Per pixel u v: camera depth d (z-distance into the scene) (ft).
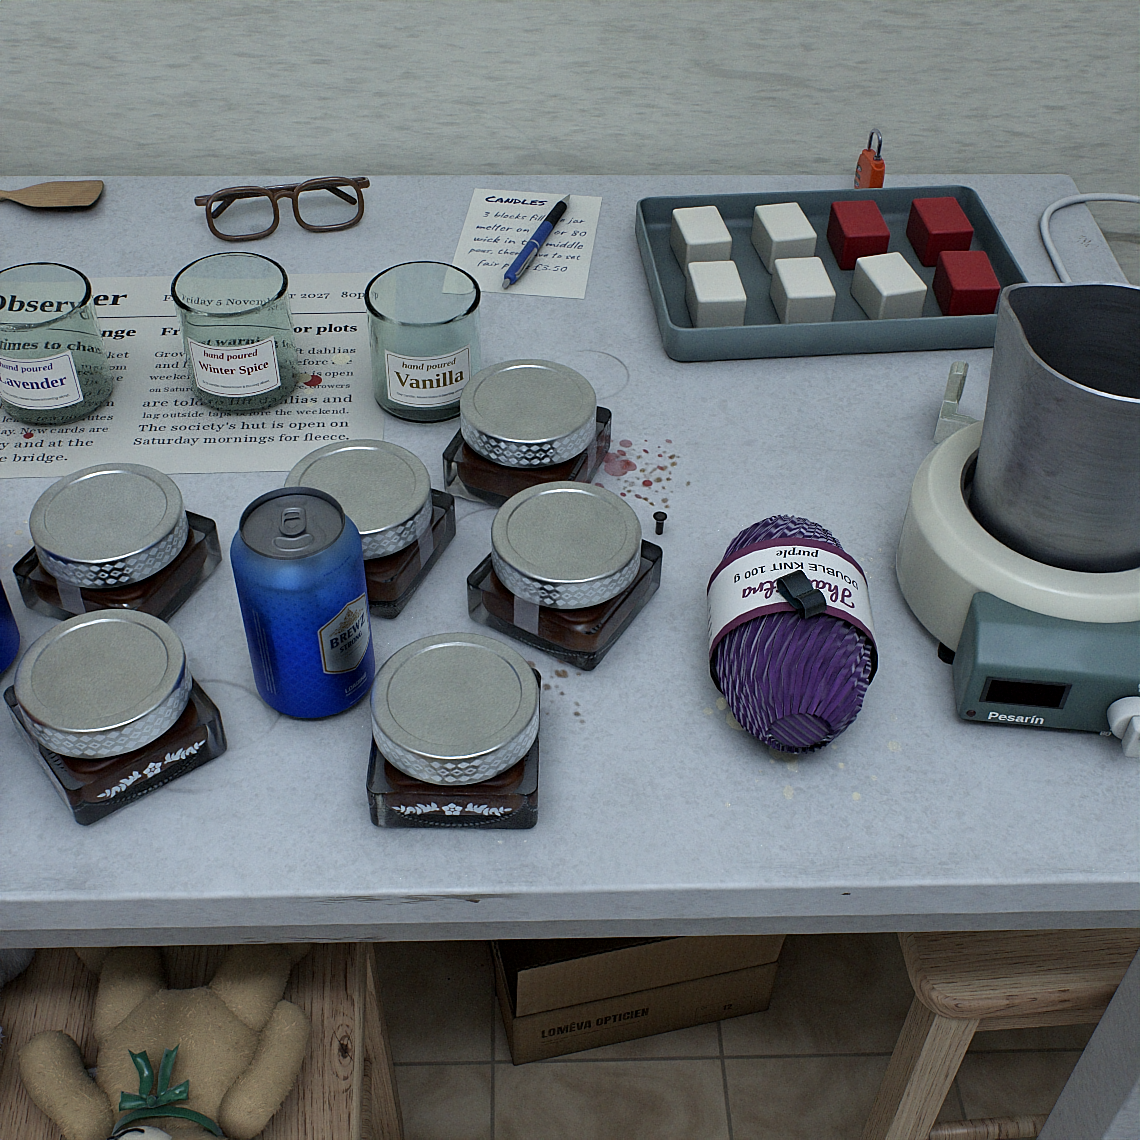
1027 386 2.443
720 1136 4.618
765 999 4.867
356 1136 3.076
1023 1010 3.345
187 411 3.245
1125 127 4.043
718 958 4.572
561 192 3.946
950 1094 4.729
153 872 2.387
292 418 3.233
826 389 3.339
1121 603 2.516
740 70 3.894
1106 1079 3.219
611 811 2.488
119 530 2.689
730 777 2.543
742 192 3.960
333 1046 3.214
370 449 2.864
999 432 2.562
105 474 2.800
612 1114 4.664
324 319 3.505
